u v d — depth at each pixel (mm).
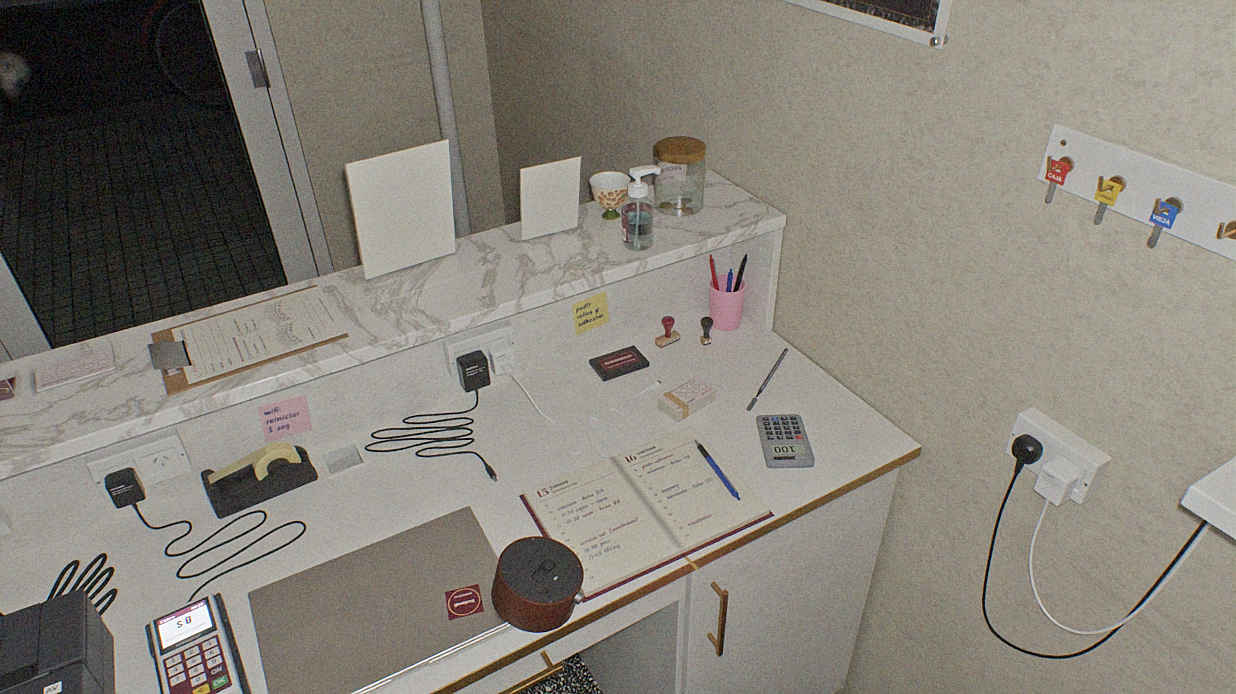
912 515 1375
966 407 1193
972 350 1149
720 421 1353
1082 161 906
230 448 1238
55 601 963
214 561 1137
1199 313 863
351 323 1167
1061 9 890
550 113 2157
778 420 1338
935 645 1430
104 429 992
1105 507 1039
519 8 2122
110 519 1197
